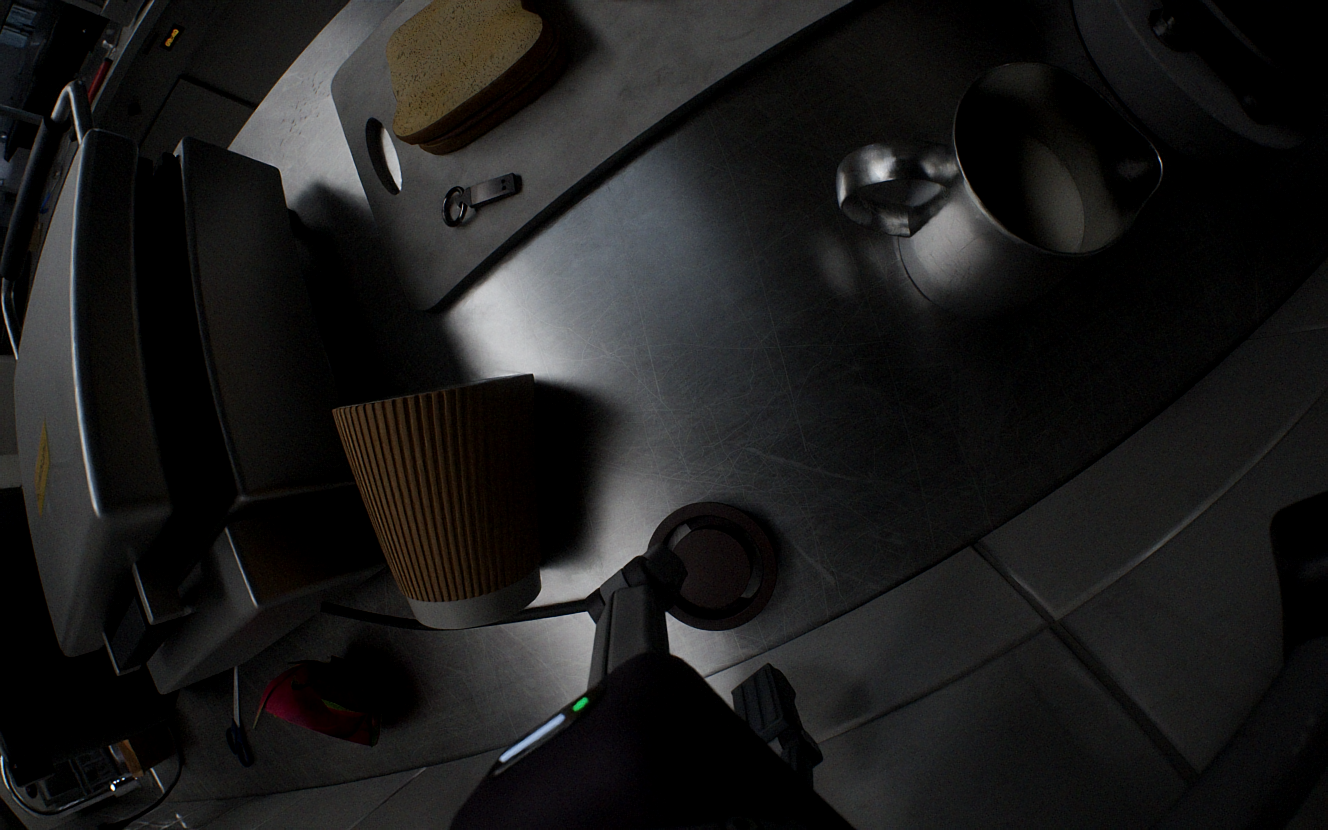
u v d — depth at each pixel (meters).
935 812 0.094
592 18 0.270
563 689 0.293
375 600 0.331
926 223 0.189
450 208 0.295
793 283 0.256
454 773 0.287
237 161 0.282
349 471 0.281
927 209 0.184
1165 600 0.103
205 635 0.221
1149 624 0.101
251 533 0.217
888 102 0.241
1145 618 0.104
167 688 0.255
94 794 0.487
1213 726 0.060
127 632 0.191
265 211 0.297
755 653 0.264
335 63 0.345
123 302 0.175
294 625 0.310
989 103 0.159
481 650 0.308
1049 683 0.111
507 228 0.284
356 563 0.273
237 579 0.205
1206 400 0.176
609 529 0.283
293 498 0.243
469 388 0.213
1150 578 0.116
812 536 0.256
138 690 0.341
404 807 0.252
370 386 0.326
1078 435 0.221
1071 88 0.133
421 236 0.301
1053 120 0.156
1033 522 0.208
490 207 0.287
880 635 0.204
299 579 0.231
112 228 0.174
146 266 0.202
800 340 0.256
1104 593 0.128
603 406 0.282
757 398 0.262
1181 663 0.081
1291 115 0.135
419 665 0.323
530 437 0.254
